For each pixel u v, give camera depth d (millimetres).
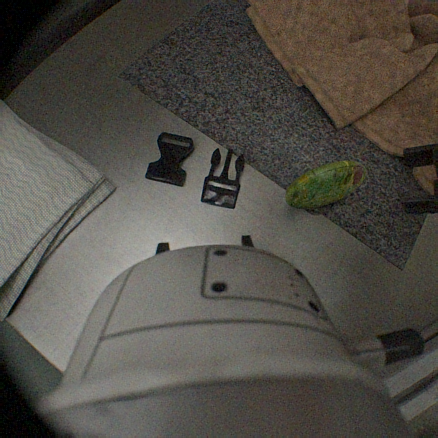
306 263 230
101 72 244
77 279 196
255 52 276
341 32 269
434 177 269
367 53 263
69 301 191
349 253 239
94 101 235
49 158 208
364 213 249
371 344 72
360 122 270
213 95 254
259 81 267
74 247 202
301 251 232
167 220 220
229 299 59
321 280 228
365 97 254
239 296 60
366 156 265
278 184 243
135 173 225
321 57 269
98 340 52
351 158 261
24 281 183
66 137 222
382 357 70
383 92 250
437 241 258
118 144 229
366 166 262
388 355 72
